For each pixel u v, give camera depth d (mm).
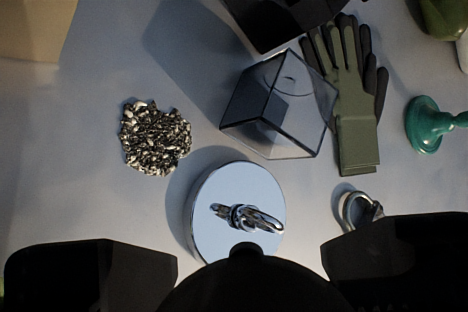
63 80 278
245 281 63
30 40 225
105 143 292
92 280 106
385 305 91
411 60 567
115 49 302
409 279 91
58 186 271
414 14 580
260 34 369
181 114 332
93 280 106
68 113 278
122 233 295
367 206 477
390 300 91
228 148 360
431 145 567
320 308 56
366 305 91
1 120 254
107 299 111
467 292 91
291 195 405
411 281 91
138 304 131
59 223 270
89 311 99
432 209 574
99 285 106
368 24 508
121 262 122
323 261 174
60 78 277
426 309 91
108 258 114
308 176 423
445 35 567
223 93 361
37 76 268
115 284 117
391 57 536
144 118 306
